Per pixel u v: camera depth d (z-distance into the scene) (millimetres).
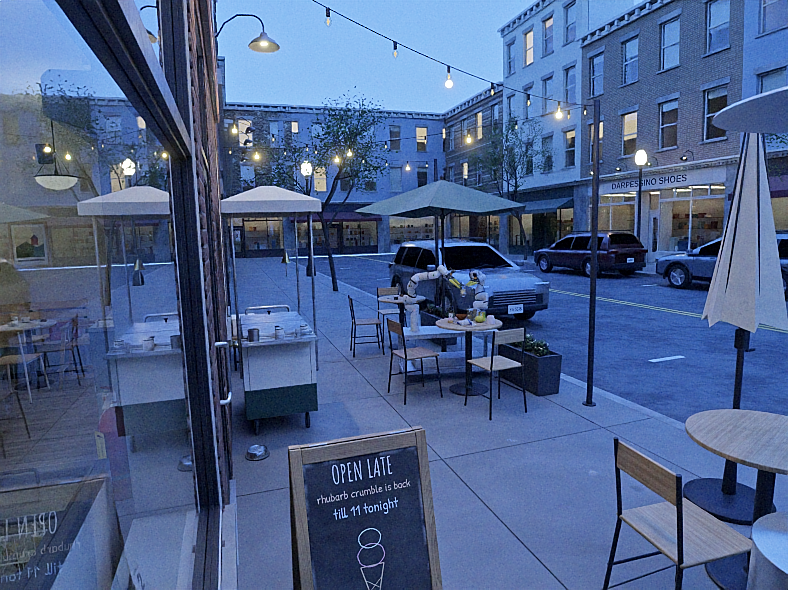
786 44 15006
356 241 38702
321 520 1827
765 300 2580
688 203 22414
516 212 25554
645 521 2015
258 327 4215
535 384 4914
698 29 17899
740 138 16737
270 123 35496
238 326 3891
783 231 11218
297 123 36002
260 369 3958
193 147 1803
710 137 21098
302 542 1788
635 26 20703
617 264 16424
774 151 15381
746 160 2627
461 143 37142
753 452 2005
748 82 16293
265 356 3960
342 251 38375
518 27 28940
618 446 2017
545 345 4943
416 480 1961
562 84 25572
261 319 4610
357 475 1893
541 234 29520
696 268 13148
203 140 3042
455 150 38103
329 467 1866
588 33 22958
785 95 1260
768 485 2146
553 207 25403
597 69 24192
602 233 16956
